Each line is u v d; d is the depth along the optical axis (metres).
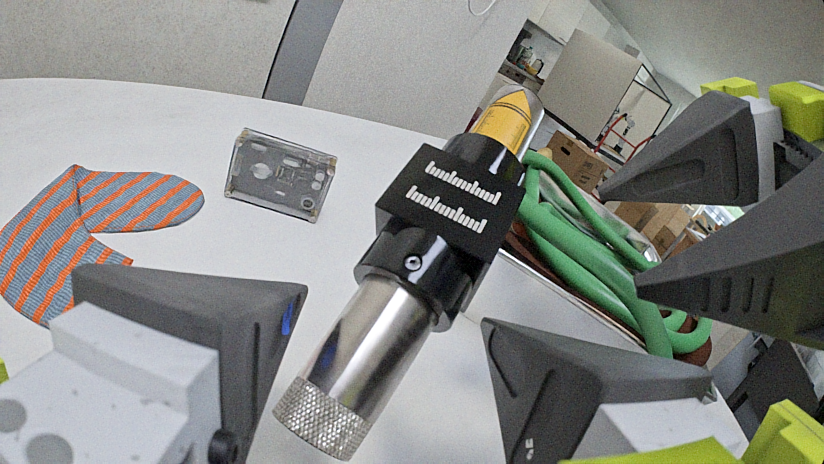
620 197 0.095
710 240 0.050
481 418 0.190
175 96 0.324
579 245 0.206
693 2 1.926
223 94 0.372
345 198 0.311
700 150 0.079
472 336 0.244
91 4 0.304
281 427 0.142
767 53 1.504
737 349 3.010
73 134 0.208
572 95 3.187
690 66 3.523
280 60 0.511
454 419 0.183
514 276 0.215
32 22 0.252
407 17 0.546
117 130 0.240
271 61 0.512
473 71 0.673
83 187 0.177
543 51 4.073
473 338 0.242
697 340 0.220
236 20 0.441
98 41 0.349
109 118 0.246
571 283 0.247
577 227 0.464
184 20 0.403
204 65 0.466
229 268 0.198
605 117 2.900
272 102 0.408
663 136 0.092
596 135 2.987
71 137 0.205
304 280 0.219
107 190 0.187
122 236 0.174
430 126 0.728
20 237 0.117
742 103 0.068
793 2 0.705
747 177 0.075
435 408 0.185
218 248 0.205
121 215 0.180
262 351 0.057
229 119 0.333
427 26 0.570
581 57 3.069
